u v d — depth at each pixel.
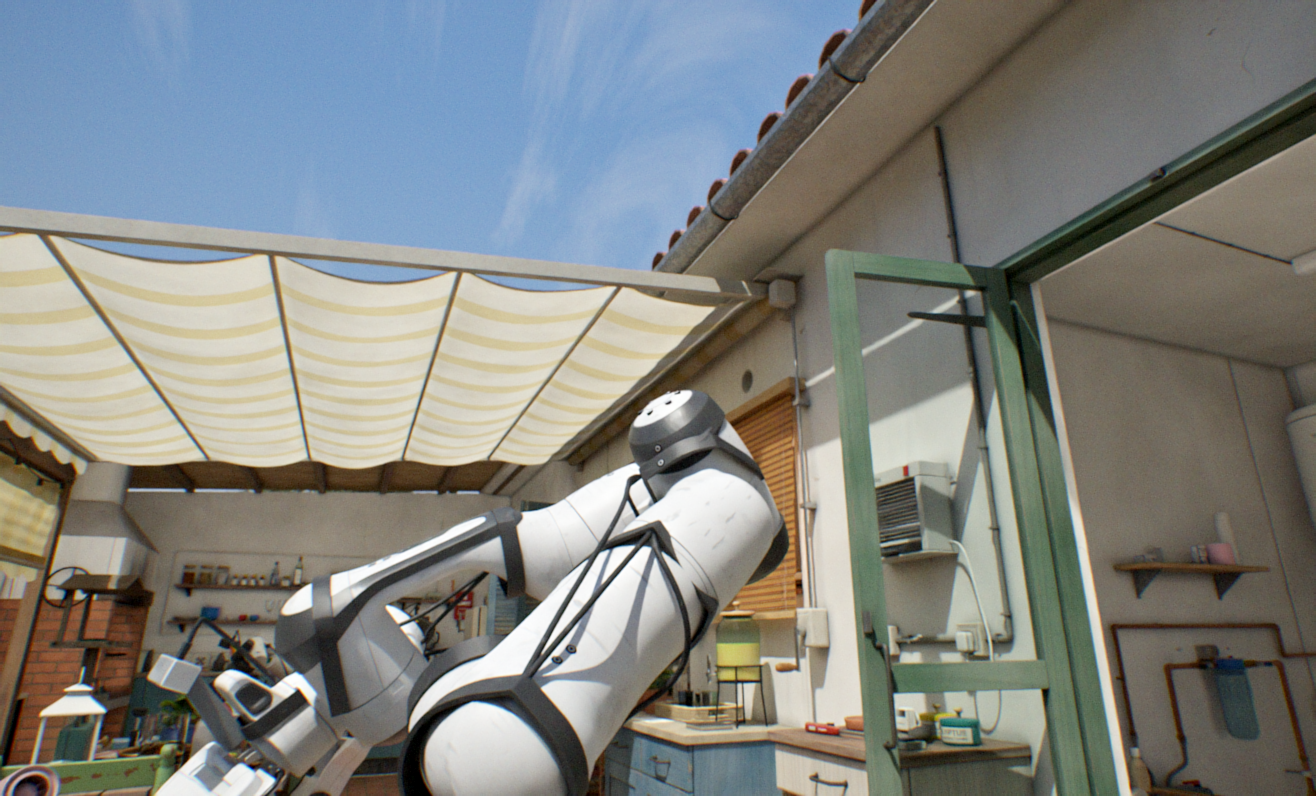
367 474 7.219
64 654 5.003
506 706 0.455
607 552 0.613
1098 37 1.816
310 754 0.744
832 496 2.646
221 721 0.722
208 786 0.707
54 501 4.276
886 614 1.628
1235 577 3.272
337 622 0.687
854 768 1.774
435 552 0.733
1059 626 1.710
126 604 5.809
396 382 3.578
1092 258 2.881
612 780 3.131
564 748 0.447
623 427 4.680
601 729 0.502
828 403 2.737
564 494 6.156
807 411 2.863
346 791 5.876
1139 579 3.127
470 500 8.106
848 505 1.707
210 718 0.716
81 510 5.494
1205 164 1.568
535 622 0.546
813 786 1.916
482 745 0.442
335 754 2.764
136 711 2.565
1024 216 1.973
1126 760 2.838
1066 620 1.760
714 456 0.712
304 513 7.430
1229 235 2.719
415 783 0.508
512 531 0.756
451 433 4.443
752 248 3.135
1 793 0.693
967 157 2.200
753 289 3.010
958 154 2.237
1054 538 1.818
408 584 0.724
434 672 0.579
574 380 3.779
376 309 2.696
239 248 2.289
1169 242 2.766
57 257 2.251
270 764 0.699
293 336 3.017
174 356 2.945
